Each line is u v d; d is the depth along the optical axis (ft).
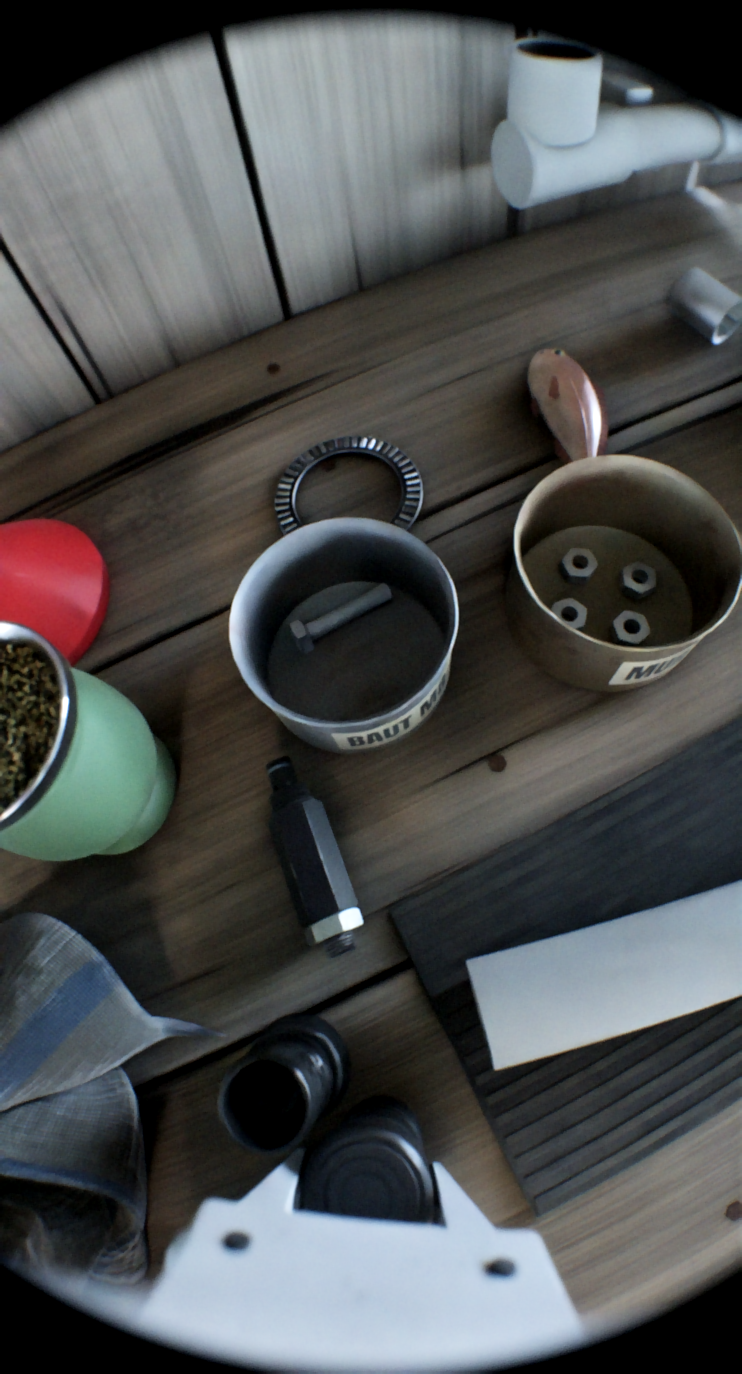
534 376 1.148
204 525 1.165
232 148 1.001
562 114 0.910
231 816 0.951
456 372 1.245
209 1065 0.825
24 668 0.685
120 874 0.935
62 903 0.927
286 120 0.993
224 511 1.172
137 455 1.254
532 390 1.151
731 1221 0.673
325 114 1.010
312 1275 0.319
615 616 0.998
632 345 1.231
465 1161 0.746
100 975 0.792
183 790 0.974
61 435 1.306
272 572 0.936
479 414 1.196
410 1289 0.312
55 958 0.788
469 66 1.006
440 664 0.811
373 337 1.310
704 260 1.323
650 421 1.149
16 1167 0.630
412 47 0.936
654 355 1.216
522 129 0.965
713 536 0.883
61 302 1.111
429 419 1.204
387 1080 0.794
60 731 0.622
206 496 1.191
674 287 1.177
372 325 1.325
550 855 0.869
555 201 1.373
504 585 1.049
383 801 0.935
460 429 1.187
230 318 1.316
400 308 1.338
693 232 1.368
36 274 1.040
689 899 0.752
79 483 1.244
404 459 1.158
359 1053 0.810
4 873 0.953
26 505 1.241
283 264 1.257
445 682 0.928
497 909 0.850
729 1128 0.721
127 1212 0.696
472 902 0.857
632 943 0.706
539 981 0.697
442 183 1.232
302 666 1.023
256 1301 0.286
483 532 1.092
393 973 0.878
